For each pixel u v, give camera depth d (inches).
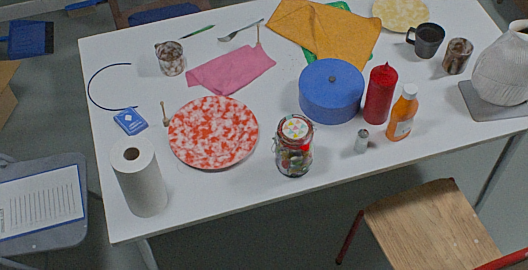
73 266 89.70
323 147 67.26
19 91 111.00
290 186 64.22
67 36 119.65
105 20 122.31
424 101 71.07
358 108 69.31
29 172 78.74
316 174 65.09
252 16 80.51
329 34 77.88
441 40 72.13
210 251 90.82
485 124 68.85
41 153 102.38
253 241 91.71
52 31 120.51
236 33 77.98
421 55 74.64
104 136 68.69
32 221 74.12
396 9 80.53
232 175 65.19
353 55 75.52
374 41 77.14
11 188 77.08
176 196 63.70
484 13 80.13
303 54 76.07
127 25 95.46
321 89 67.88
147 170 55.88
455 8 80.82
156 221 61.92
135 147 56.63
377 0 80.93
